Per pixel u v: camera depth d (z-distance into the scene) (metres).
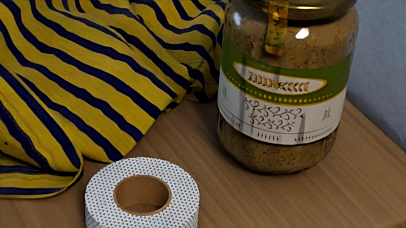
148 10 0.627
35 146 0.488
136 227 0.441
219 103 0.494
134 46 0.581
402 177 0.513
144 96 0.521
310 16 0.429
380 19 0.544
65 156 0.486
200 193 0.492
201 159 0.516
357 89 0.586
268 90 0.456
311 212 0.485
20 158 0.493
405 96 0.543
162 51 0.561
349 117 0.557
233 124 0.484
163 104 0.520
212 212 0.481
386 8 0.536
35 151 0.488
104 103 0.514
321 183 0.505
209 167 0.511
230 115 0.483
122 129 0.509
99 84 0.521
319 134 0.480
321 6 0.428
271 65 0.446
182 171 0.477
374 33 0.553
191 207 0.454
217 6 0.620
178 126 0.540
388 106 0.561
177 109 0.554
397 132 0.560
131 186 0.473
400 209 0.491
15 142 0.487
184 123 0.543
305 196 0.495
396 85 0.548
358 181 0.508
